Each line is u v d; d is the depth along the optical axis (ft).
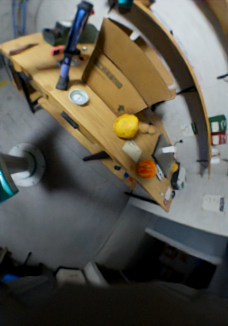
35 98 2.518
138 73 0.710
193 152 2.812
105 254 4.453
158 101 0.885
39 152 2.817
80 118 1.189
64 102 1.032
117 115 1.531
